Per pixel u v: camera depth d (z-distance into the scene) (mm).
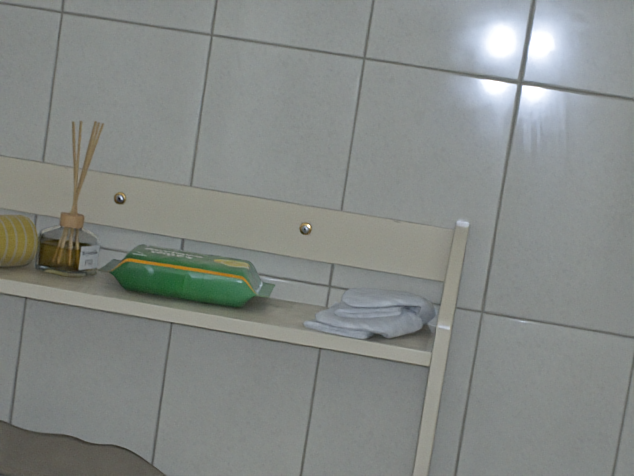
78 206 1997
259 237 1973
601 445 1967
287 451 2017
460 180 1950
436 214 1959
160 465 2040
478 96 1936
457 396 1983
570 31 1913
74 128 1919
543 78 1924
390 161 1958
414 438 1996
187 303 1866
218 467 2031
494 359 1971
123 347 2028
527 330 1962
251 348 2007
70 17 1986
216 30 1966
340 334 1810
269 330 1812
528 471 1982
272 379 2009
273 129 1972
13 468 1881
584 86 1919
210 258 1908
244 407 2017
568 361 1960
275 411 2013
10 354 2047
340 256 1963
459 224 1924
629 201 1928
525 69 1925
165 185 1980
